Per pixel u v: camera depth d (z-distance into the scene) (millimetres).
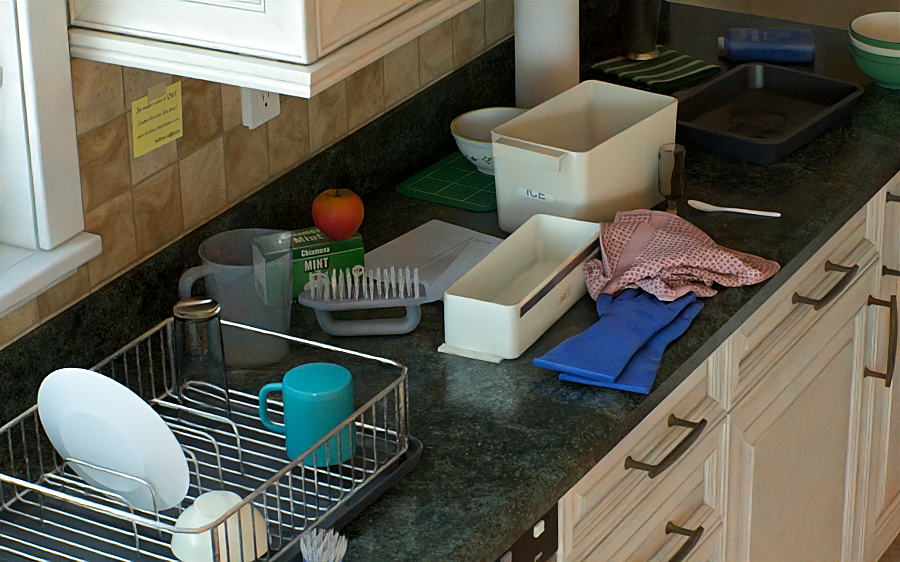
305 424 2713
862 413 3867
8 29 2788
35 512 2696
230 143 3216
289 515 2682
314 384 2714
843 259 3656
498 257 3175
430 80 3664
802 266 3470
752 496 3465
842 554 3937
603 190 3333
